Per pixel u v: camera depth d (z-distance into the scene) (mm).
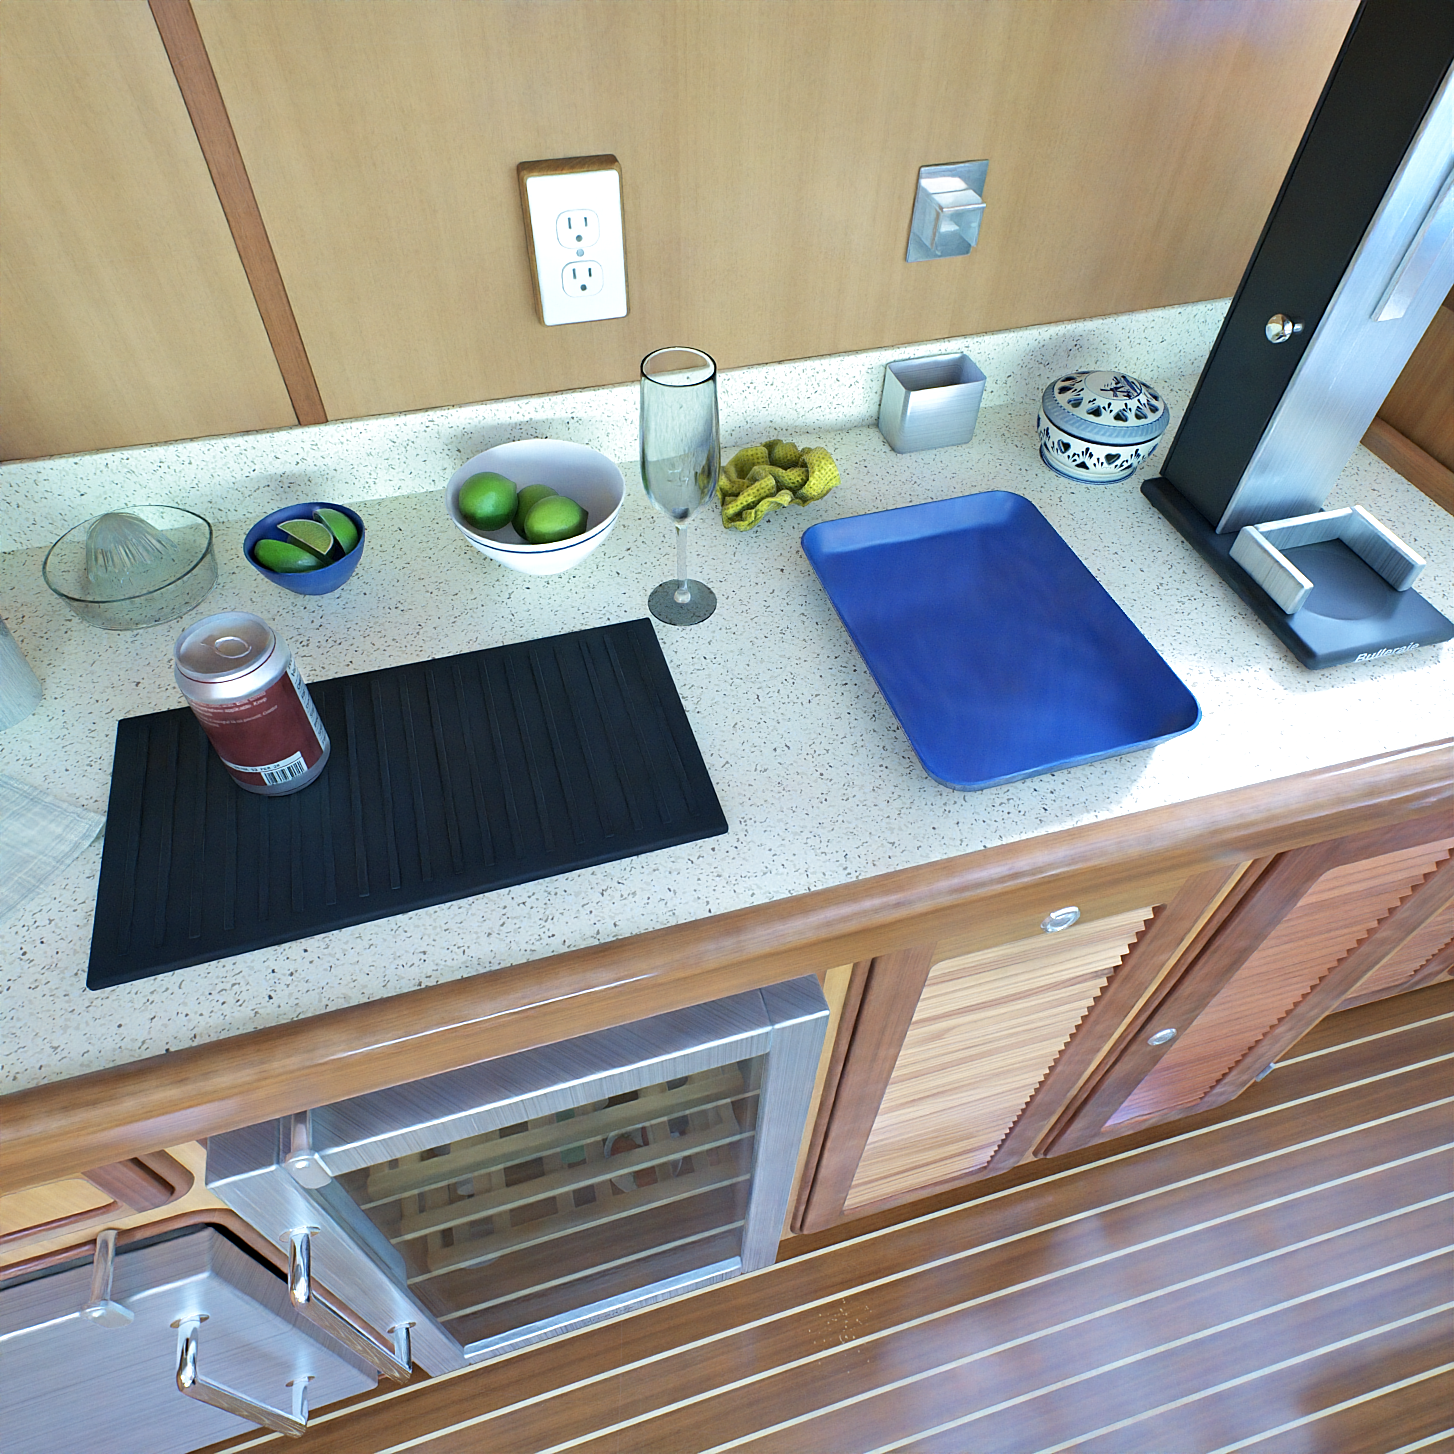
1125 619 791
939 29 776
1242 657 805
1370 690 783
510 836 668
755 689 773
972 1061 948
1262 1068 1286
